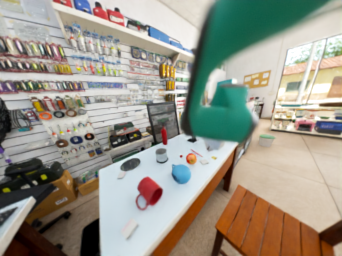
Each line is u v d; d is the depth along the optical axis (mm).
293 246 364
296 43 2633
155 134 1106
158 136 1138
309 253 336
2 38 767
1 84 822
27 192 704
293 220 446
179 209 339
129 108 1737
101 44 1294
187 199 372
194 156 548
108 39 1298
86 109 1332
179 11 1973
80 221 891
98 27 1112
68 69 1083
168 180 477
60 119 1164
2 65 801
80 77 1223
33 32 902
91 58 1199
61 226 855
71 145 1283
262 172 1238
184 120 211
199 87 143
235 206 553
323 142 1700
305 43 2528
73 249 693
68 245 717
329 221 664
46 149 1138
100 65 1337
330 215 697
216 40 92
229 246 639
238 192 635
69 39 1093
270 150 1688
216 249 535
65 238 763
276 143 1891
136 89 1703
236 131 179
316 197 846
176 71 2245
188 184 440
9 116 888
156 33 1537
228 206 559
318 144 1663
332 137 1790
